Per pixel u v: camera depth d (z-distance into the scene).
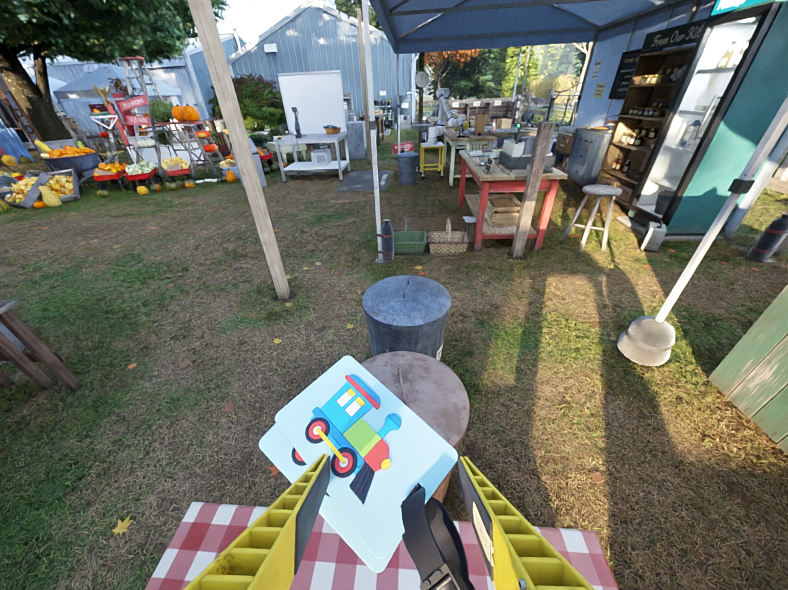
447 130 6.025
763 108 2.462
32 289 2.823
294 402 0.204
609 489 1.228
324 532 0.409
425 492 0.155
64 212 4.909
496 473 1.296
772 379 1.334
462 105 14.593
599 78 5.189
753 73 2.344
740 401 1.463
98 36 7.377
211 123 13.609
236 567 0.094
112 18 7.433
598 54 5.223
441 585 0.125
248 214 4.435
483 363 1.825
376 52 13.844
